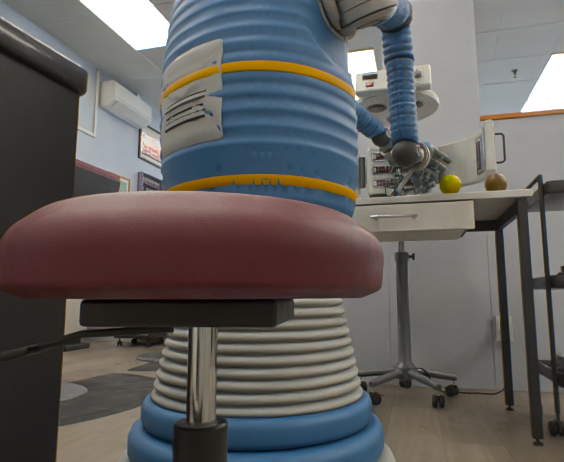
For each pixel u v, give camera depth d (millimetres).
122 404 1924
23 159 679
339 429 850
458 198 1550
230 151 890
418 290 2407
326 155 932
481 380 2276
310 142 909
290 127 890
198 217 288
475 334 2310
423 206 1573
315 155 916
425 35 2576
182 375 897
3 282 328
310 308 922
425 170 1655
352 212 1046
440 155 1630
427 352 2357
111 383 2391
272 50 903
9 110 660
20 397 656
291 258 301
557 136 2333
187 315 361
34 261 299
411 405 1939
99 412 1792
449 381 2312
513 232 2327
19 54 666
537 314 2250
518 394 2154
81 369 2911
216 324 359
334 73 959
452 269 2378
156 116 6368
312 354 889
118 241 280
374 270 371
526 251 1489
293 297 319
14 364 650
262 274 291
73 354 3670
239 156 884
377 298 2456
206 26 946
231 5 930
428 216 1564
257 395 830
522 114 2380
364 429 931
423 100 1950
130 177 5732
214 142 900
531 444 1427
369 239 369
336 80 961
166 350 970
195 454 400
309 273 308
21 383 659
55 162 734
